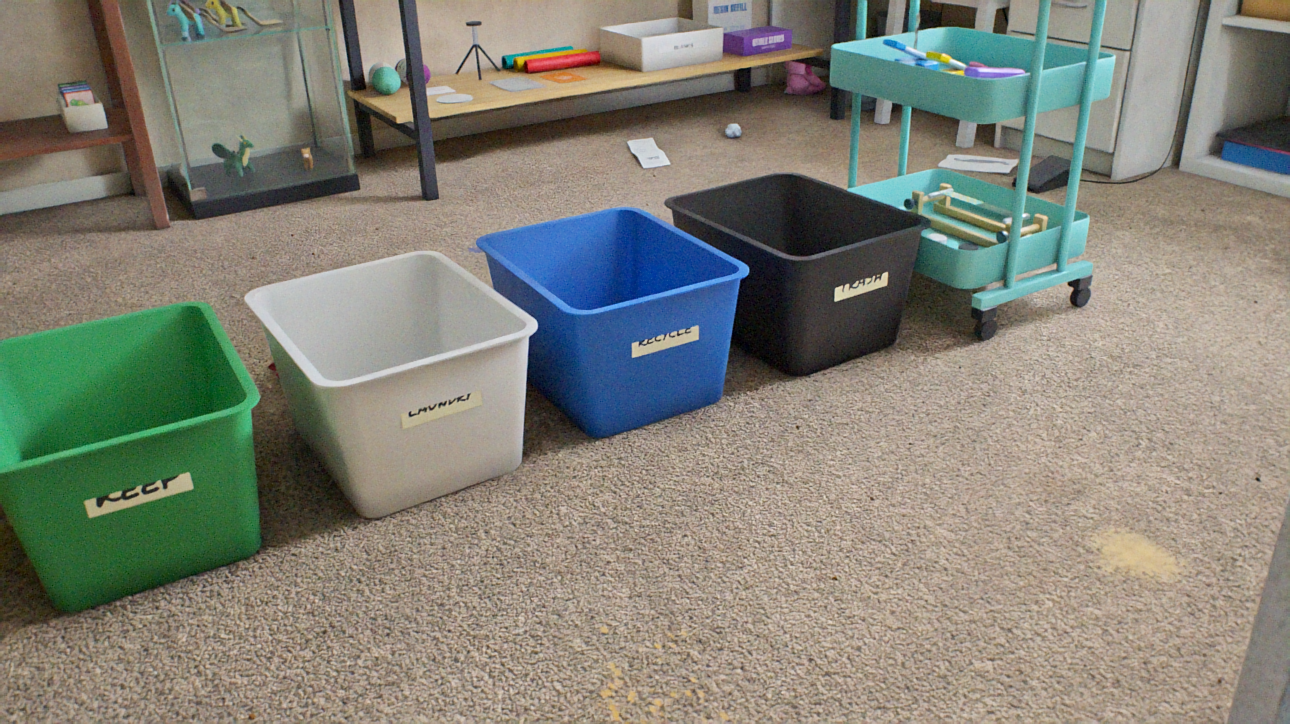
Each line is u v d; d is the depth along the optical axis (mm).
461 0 3271
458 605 1351
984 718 1157
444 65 3316
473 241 2542
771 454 1651
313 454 1689
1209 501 1507
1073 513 1490
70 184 2884
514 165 3105
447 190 2908
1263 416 1712
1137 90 2729
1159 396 1780
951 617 1305
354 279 1759
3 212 2825
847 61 2042
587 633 1297
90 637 1316
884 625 1295
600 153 3193
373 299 1785
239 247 2550
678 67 3302
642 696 1201
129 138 2578
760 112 3587
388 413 1452
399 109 2907
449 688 1220
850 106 3590
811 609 1325
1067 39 2817
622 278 2028
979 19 3008
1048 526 1465
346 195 2893
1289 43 2883
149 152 2605
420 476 1530
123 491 1312
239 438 1360
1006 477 1576
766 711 1175
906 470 1600
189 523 1378
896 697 1189
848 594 1349
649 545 1452
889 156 3080
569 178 2975
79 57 2798
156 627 1329
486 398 1533
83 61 2806
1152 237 2440
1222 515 1476
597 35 3551
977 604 1325
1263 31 2800
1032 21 2894
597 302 2019
